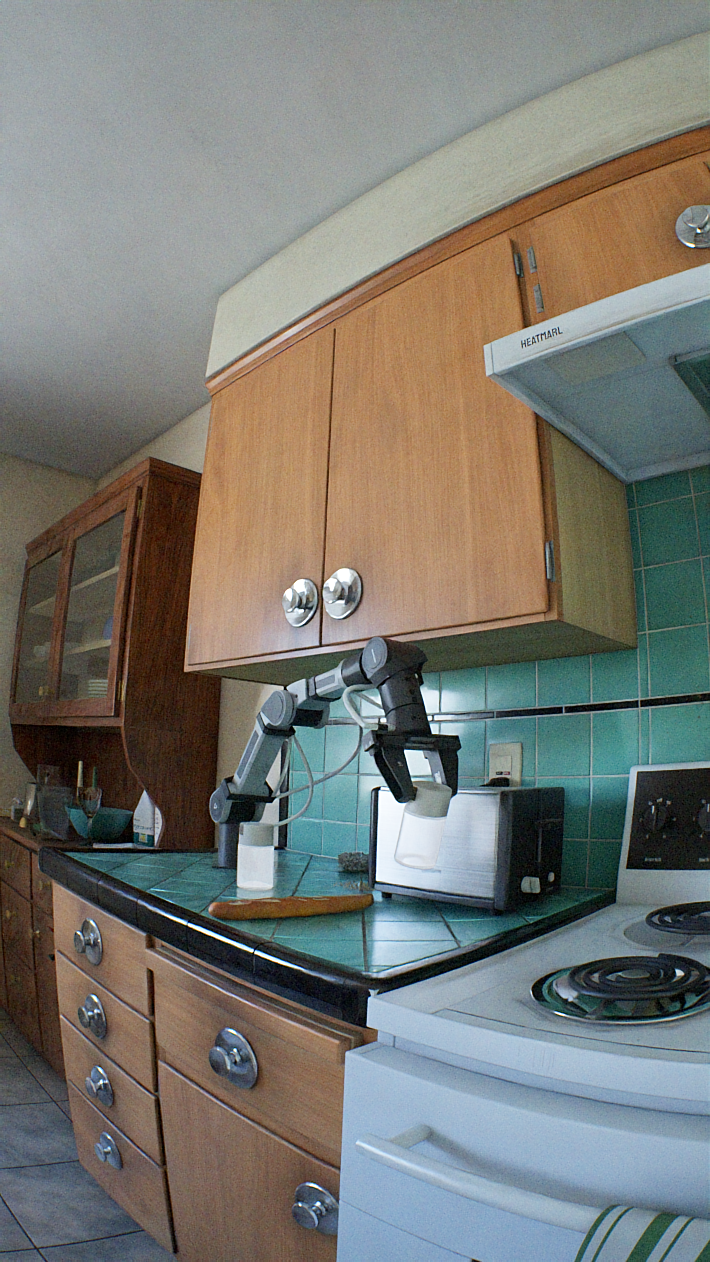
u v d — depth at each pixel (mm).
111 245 1471
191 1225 703
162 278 1627
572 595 909
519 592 905
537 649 1102
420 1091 442
